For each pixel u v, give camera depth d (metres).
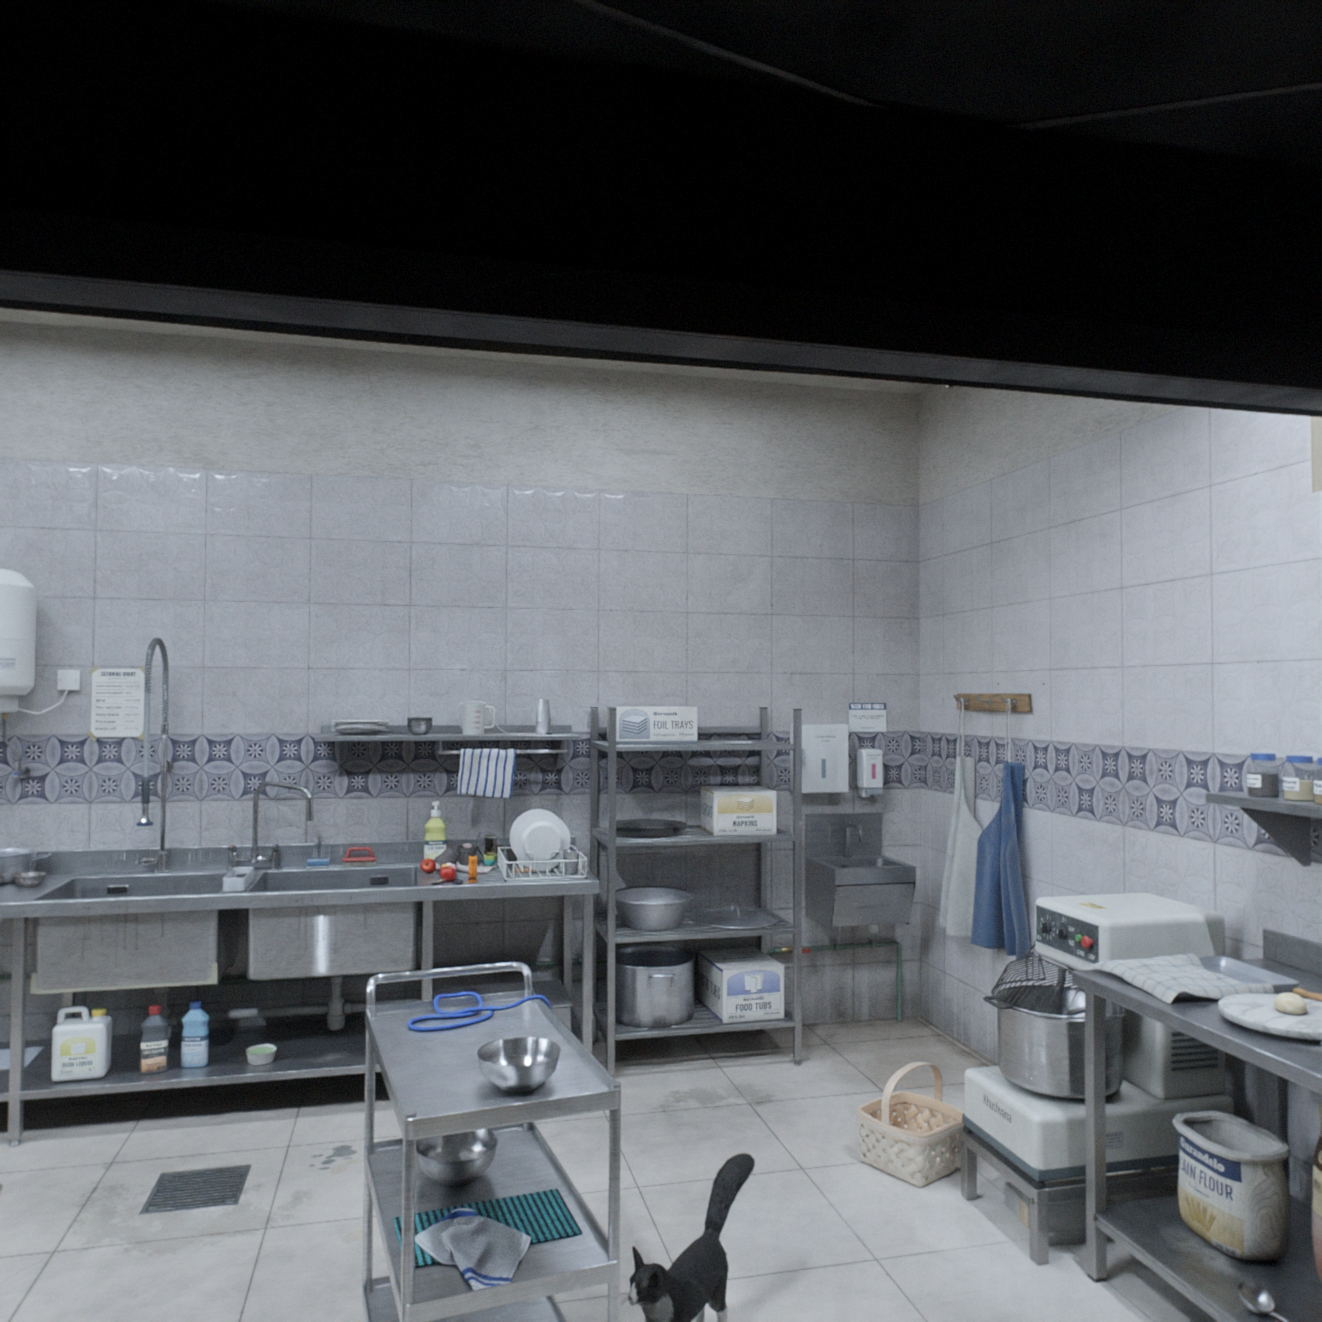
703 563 5.165
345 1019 4.665
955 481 5.092
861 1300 2.855
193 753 4.582
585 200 0.533
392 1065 2.303
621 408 5.088
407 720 4.627
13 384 4.454
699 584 5.157
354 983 4.715
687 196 0.546
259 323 0.510
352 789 4.737
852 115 0.570
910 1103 3.871
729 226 0.551
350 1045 4.321
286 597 4.693
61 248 0.443
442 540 4.865
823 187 0.565
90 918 3.903
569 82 0.533
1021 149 0.595
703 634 5.154
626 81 0.540
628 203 0.539
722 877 5.142
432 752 4.827
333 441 4.761
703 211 0.548
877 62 0.563
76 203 0.476
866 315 0.532
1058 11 0.557
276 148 0.498
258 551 4.670
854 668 5.341
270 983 4.631
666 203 0.544
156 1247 3.110
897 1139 3.541
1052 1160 3.059
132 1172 3.595
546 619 4.971
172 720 4.566
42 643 4.452
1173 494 3.622
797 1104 4.221
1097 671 4.015
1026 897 4.462
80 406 4.514
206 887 4.460
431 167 0.515
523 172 0.526
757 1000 4.683
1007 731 4.529
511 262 0.489
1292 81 0.608
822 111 0.566
